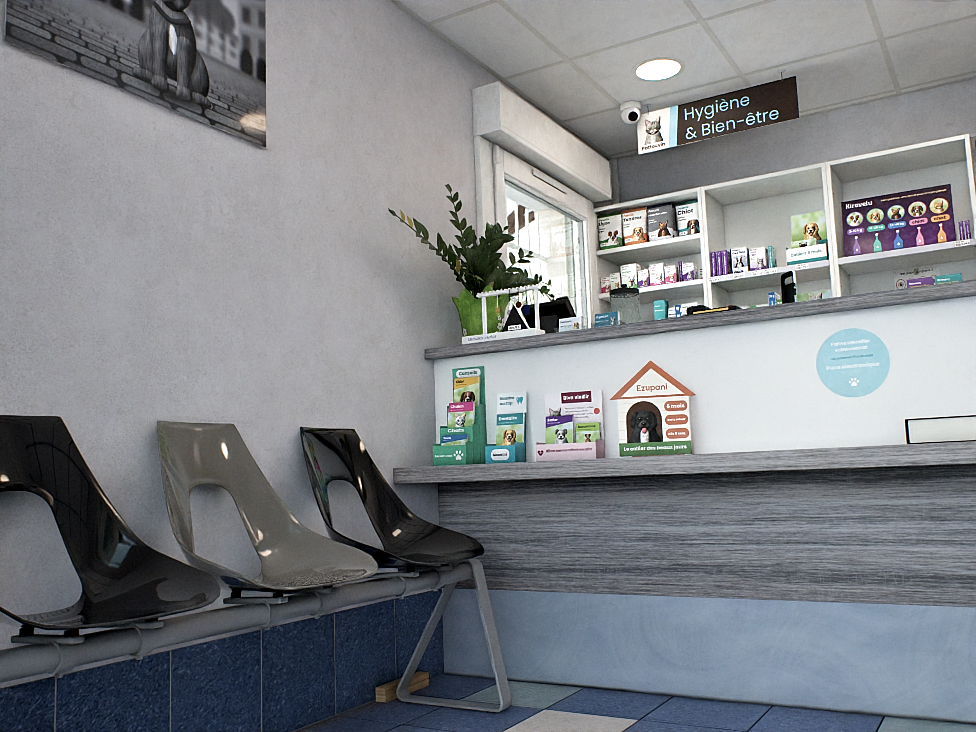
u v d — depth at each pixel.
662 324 2.845
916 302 2.524
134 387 2.204
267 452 2.574
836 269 4.123
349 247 2.988
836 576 2.575
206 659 2.307
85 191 2.136
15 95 2.003
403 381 3.182
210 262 2.454
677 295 4.733
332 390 2.845
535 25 3.562
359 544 2.383
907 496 2.498
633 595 2.880
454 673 3.196
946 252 3.980
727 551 2.740
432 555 2.684
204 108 2.466
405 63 3.384
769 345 2.727
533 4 3.402
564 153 4.252
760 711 2.578
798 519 2.642
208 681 2.306
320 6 2.973
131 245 2.235
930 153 4.069
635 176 5.049
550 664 3.008
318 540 2.359
